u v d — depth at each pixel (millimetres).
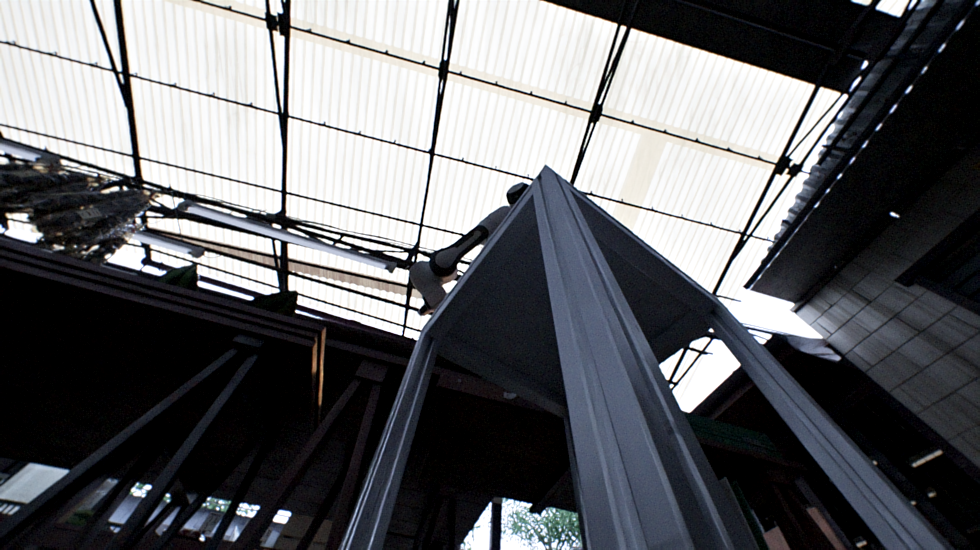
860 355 2748
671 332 658
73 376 925
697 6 2451
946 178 2560
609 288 236
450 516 1134
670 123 2771
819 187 2721
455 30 2501
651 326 677
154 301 781
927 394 2322
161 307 774
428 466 1047
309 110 2712
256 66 2602
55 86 2636
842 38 2504
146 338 830
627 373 149
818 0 2398
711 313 609
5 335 847
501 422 907
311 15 2504
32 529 817
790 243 2943
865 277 2876
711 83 2679
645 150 2835
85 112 2716
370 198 2966
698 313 609
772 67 2620
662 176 2914
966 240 2357
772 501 932
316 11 2483
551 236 329
